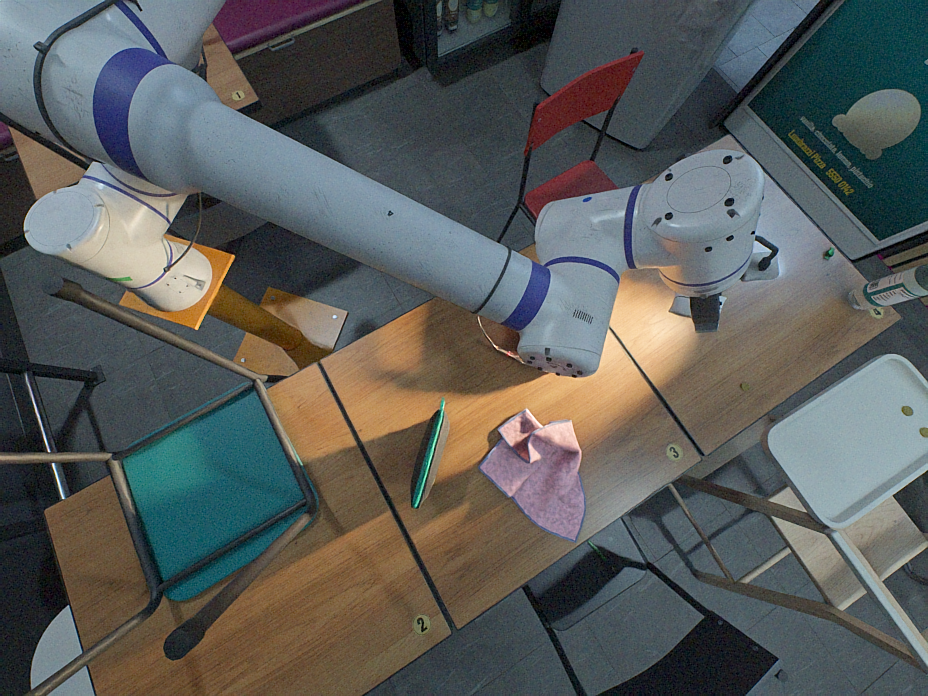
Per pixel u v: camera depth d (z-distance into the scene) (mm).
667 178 343
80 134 279
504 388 827
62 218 657
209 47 1070
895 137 1364
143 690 680
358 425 803
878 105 1361
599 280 379
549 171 1843
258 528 718
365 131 1894
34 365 1326
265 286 1674
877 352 1621
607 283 383
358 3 1546
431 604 719
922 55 1216
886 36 1263
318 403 815
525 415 800
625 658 1325
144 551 707
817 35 1409
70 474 1464
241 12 1471
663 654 1329
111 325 1621
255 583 725
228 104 1019
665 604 1369
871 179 1481
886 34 1260
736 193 304
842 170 1547
